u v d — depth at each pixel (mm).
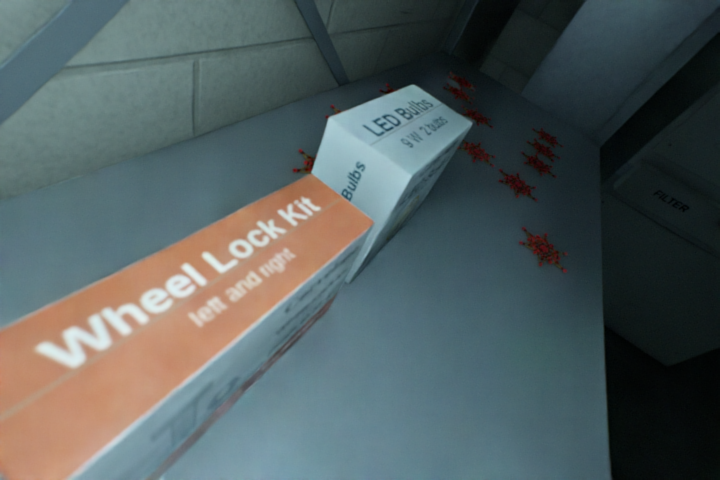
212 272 143
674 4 893
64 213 244
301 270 160
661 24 918
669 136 923
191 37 297
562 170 643
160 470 163
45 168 264
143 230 256
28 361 104
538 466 248
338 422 218
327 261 169
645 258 1100
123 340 116
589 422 289
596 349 351
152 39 272
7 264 212
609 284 1195
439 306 312
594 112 1072
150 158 304
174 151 320
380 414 231
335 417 220
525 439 257
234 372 157
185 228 270
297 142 398
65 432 97
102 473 107
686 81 1007
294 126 418
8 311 197
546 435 266
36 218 235
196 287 136
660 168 969
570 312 375
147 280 131
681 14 896
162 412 114
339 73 515
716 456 1065
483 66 1733
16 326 109
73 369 106
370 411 230
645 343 1248
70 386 104
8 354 104
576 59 1028
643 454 971
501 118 711
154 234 257
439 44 910
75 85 247
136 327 120
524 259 409
